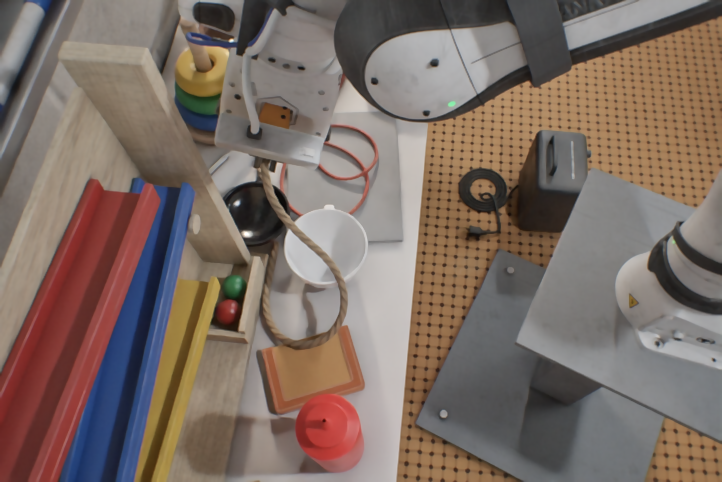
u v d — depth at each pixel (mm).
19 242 375
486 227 1608
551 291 896
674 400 826
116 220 442
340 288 651
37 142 602
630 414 1386
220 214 594
